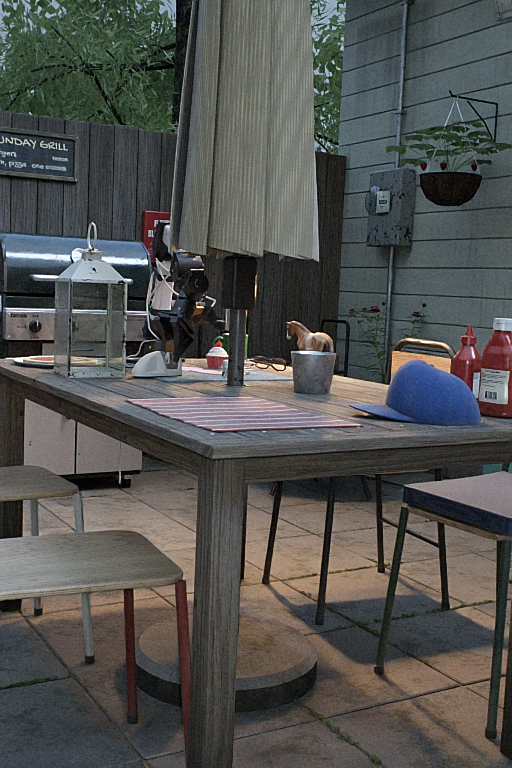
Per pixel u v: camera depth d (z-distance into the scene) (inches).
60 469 165.94
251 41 81.97
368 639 104.20
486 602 118.26
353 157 225.13
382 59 214.71
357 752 78.58
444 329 197.59
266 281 220.51
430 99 200.31
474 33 188.29
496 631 82.00
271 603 114.67
